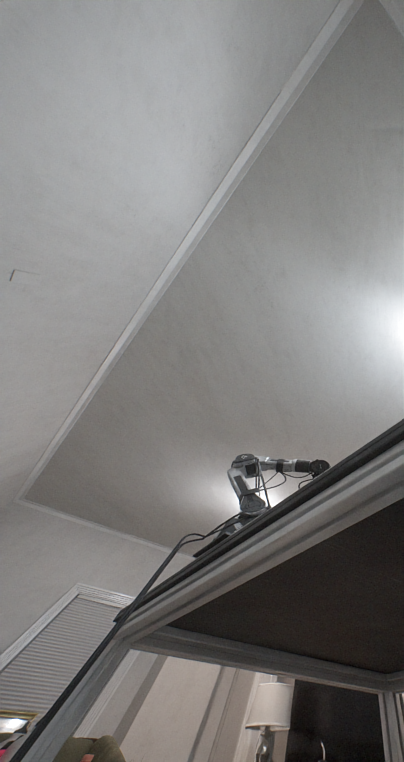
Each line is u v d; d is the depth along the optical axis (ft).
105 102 2.732
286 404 7.484
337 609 1.749
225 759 7.512
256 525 1.232
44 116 2.504
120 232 4.053
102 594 9.250
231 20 2.929
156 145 3.417
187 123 3.471
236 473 2.524
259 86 3.763
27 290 3.744
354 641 2.109
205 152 3.990
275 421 7.824
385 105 4.244
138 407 7.547
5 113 2.322
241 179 4.749
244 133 4.207
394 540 1.277
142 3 2.374
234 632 1.996
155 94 2.978
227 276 5.643
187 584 1.433
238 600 1.670
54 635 7.905
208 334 6.352
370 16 3.760
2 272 3.328
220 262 5.495
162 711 7.447
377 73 4.056
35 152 2.659
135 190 3.695
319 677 2.263
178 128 3.442
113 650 1.682
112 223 3.844
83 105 2.633
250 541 1.214
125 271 4.749
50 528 9.811
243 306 5.988
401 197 4.895
